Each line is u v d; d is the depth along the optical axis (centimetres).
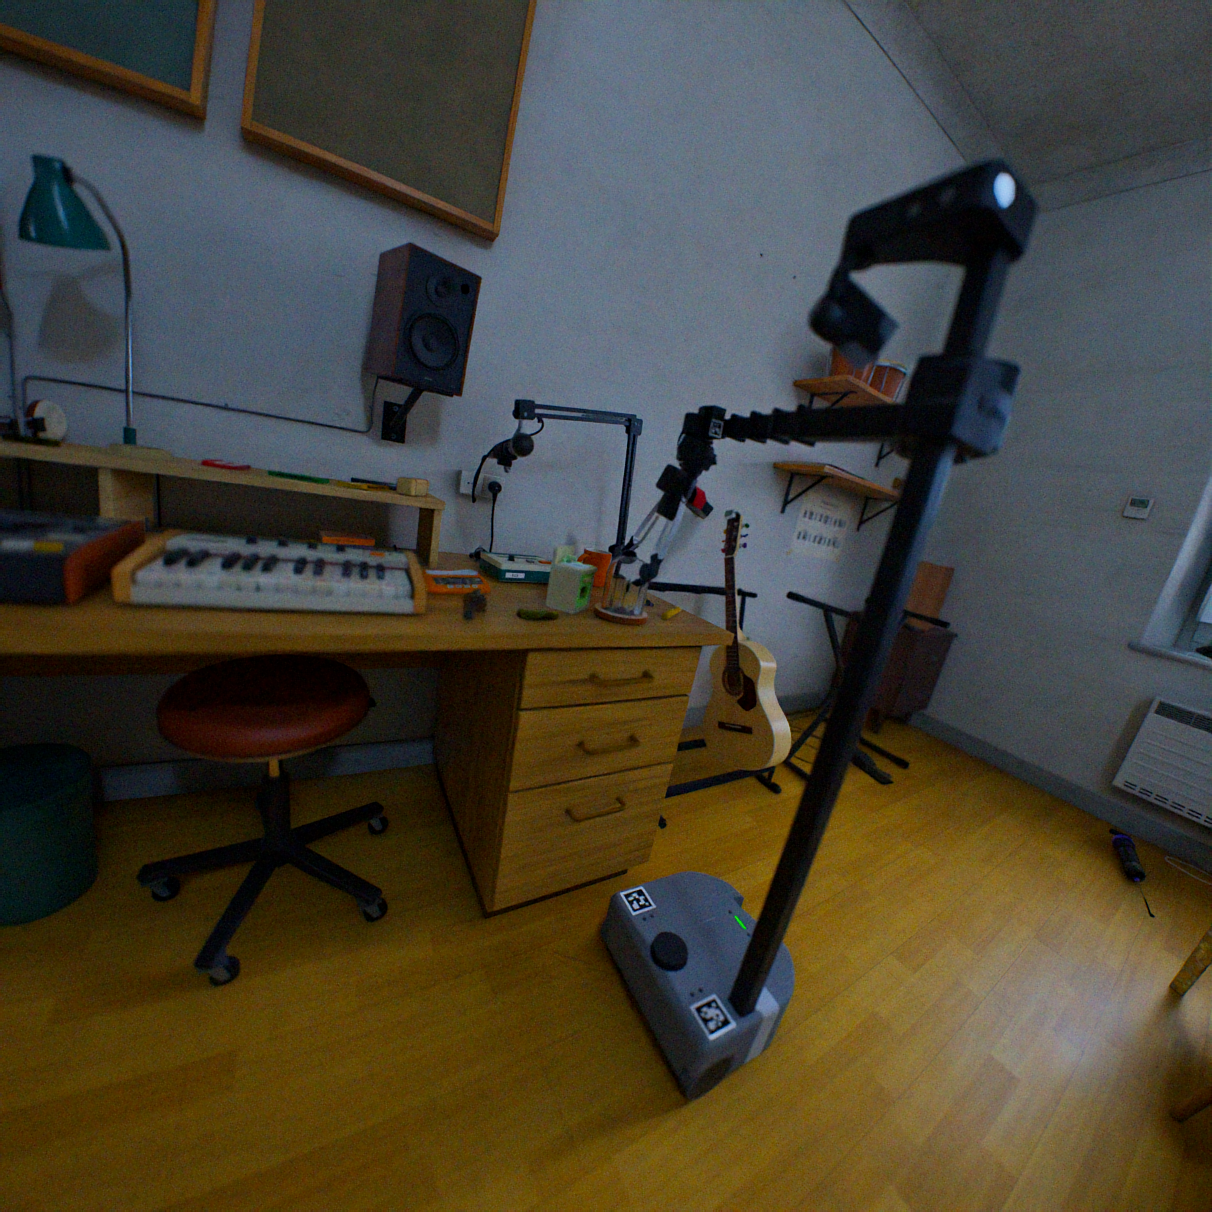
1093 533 207.6
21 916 76.0
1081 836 183.0
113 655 96.0
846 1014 96.0
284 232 96.9
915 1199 65.8
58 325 82.4
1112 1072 88.8
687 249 147.6
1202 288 174.8
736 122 142.2
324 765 136.3
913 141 183.2
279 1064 68.7
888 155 178.6
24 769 86.1
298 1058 70.2
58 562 50.5
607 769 100.2
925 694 258.4
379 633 65.7
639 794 108.3
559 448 146.5
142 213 83.9
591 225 130.3
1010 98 175.8
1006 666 236.4
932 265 212.8
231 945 84.7
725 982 83.1
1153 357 189.1
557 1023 84.8
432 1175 60.3
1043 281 222.9
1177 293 181.5
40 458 69.6
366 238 105.0
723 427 93.7
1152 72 148.5
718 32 130.0
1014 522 234.9
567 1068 77.7
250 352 100.6
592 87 118.5
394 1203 56.4
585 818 96.2
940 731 261.1
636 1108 73.6
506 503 143.1
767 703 164.8
